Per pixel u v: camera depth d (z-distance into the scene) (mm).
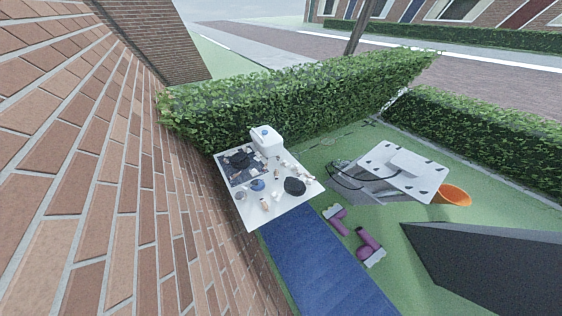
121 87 710
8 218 197
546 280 580
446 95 1735
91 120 423
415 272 1059
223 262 581
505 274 687
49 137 299
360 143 2040
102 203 313
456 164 1749
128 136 530
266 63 4922
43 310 180
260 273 856
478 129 1561
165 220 443
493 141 1519
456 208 1379
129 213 358
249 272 731
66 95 396
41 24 475
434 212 1356
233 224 935
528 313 627
